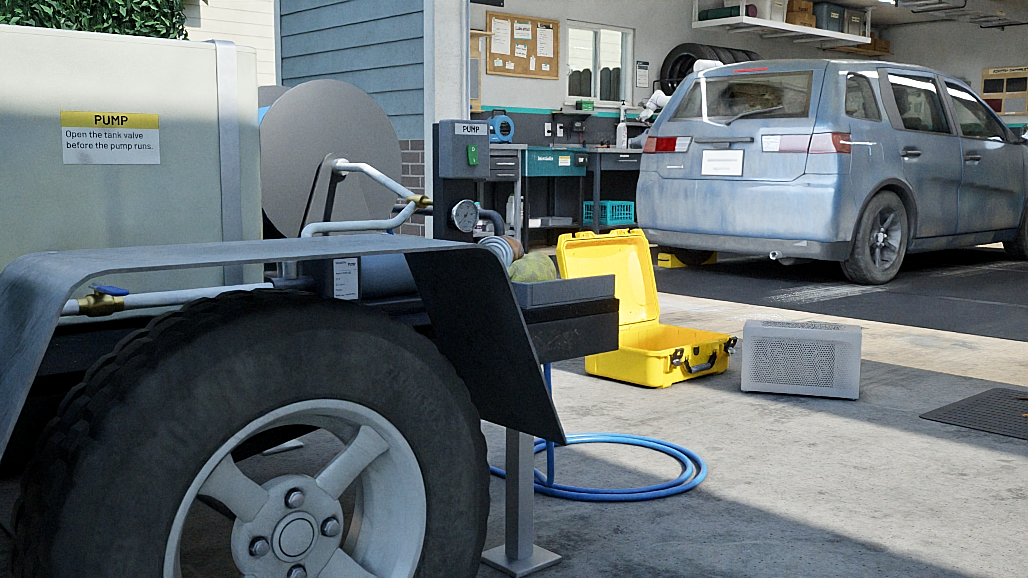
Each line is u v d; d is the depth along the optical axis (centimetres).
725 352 355.6
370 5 620.3
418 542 131.1
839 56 1191.4
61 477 103.3
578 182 843.6
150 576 106.2
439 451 131.2
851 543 198.9
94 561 101.4
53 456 106.3
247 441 139.3
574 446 265.1
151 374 105.1
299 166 203.1
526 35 848.1
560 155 819.0
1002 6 1001.4
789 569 186.1
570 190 905.7
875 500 224.3
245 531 117.5
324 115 205.7
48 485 103.7
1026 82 1121.1
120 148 142.3
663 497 225.4
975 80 1165.0
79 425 105.7
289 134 200.8
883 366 371.2
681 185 645.2
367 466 131.4
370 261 159.0
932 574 184.2
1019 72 1126.2
